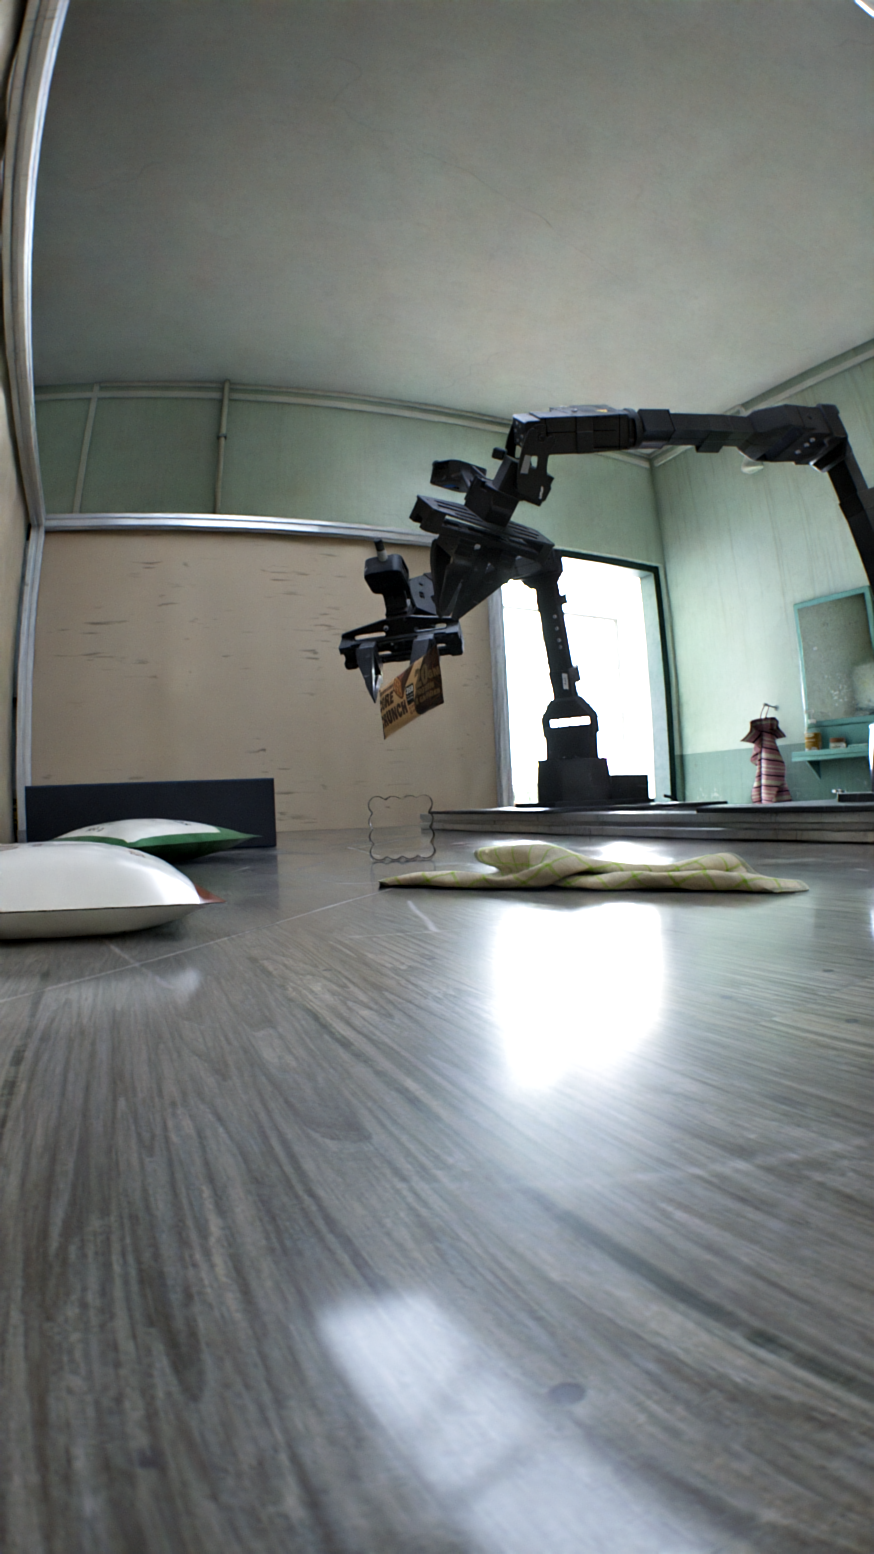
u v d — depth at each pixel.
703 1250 0.067
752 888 0.350
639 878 0.389
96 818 0.899
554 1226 0.078
